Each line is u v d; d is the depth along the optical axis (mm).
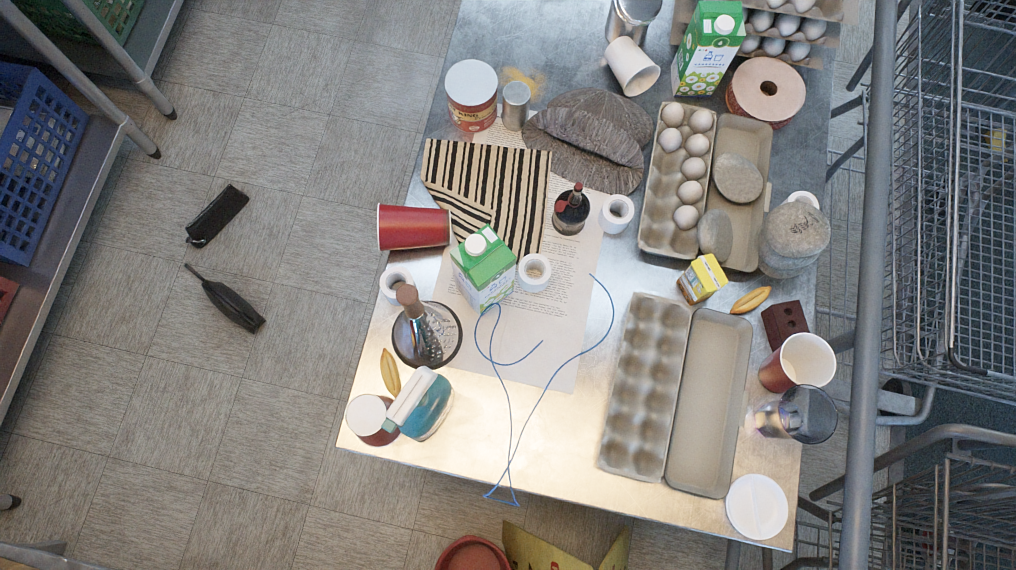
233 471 1934
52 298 1857
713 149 1261
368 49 2355
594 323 1166
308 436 1966
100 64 2048
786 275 1180
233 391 2001
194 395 1996
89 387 1998
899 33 2408
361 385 1129
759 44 1311
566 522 1907
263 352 2037
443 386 1004
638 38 1304
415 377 869
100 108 1898
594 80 1308
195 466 1937
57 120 1862
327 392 2005
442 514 1909
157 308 2072
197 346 2039
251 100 2290
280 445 1958
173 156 2224
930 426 2000
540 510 1916
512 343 1154
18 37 2073
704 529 1070
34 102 1772
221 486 1922
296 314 2073
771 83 1276
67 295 2080
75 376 2007
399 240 1142
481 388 1131
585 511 1917
